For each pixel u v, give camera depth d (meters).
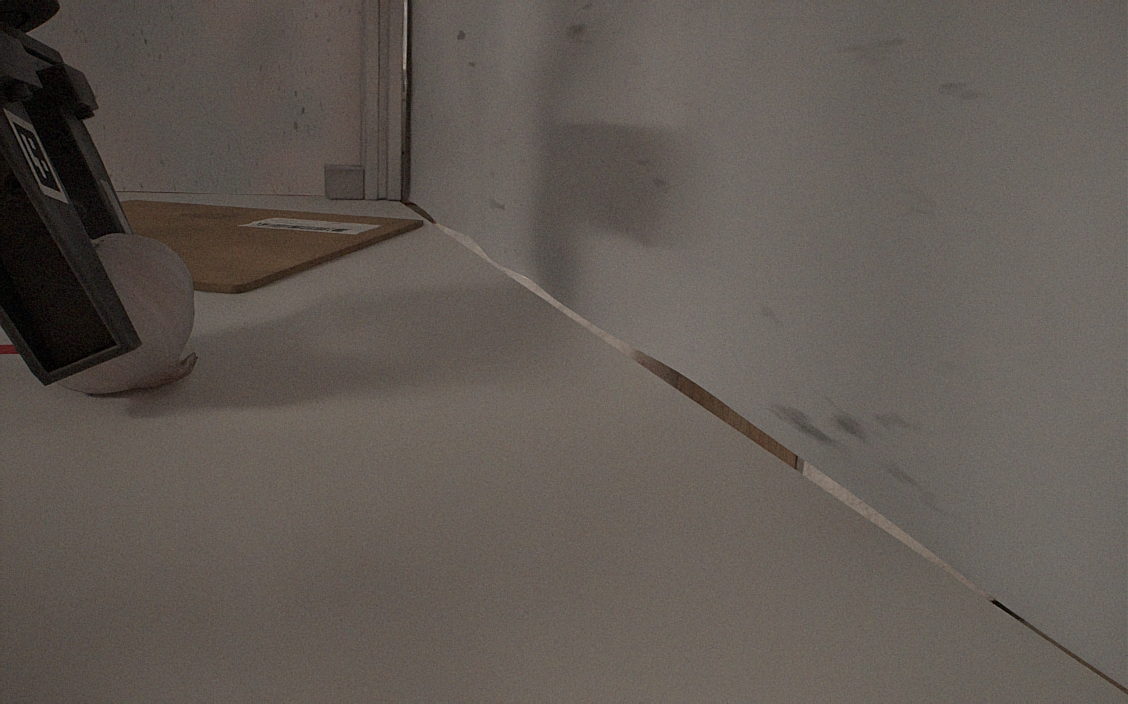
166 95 0.854
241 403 0.315
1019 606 0.206
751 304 0.321
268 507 0.240
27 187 0.254
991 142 0.213
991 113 0.213
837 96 0.271
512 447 0.289
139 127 0.854
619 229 0.420
